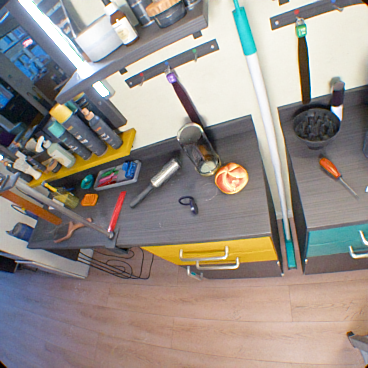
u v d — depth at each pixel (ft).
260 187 1.978
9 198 1.803
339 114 1.789
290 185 3.111
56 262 5.149
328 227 1.558
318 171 1.786
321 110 1.818
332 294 3.240
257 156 2.181
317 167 1.810
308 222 1.609
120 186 2.956
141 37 1.197
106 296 5.298
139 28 1.412
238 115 2.327
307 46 1.502
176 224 2.190
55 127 2.267
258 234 1.760
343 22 1.392
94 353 4.540
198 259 2.167
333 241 1.849
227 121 2.381
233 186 1.991
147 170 2.869
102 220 2.751
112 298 5.185
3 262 7.133
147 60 1.860
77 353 4.722
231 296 4.014
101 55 1.324
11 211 4.369
